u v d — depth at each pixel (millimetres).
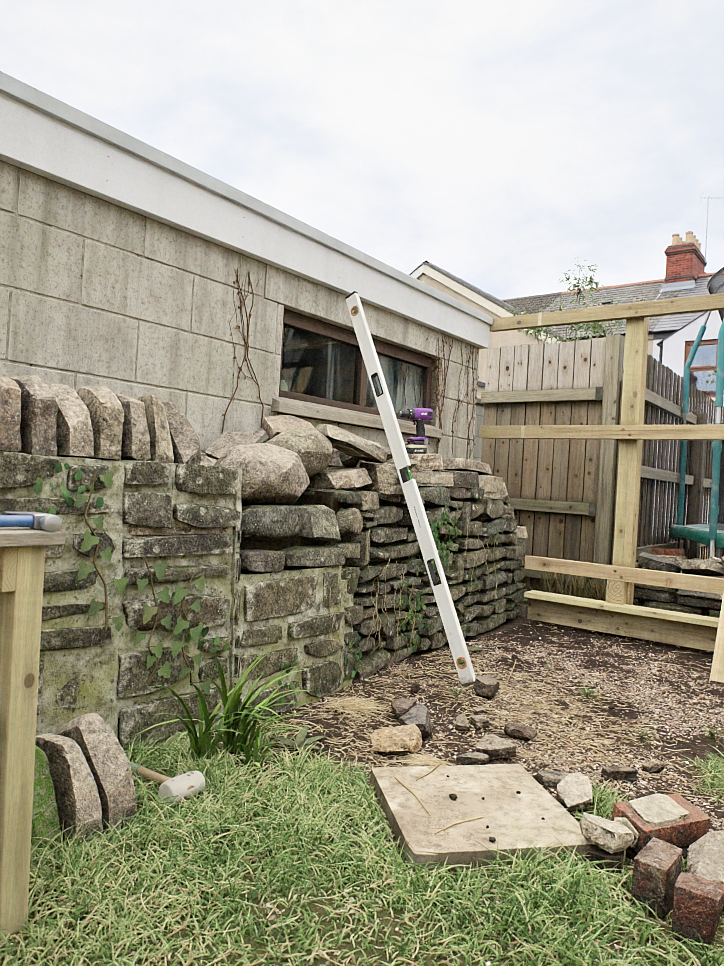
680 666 3238
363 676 2745
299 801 1549
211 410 2687
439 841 1433
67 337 2207
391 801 1608
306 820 1556
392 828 1545
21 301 2085
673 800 1549
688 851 1412
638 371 3827
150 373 2460
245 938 1152
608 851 1415
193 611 2007
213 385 2689
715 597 3710
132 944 1110
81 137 2162
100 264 2285
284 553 2291
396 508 3012
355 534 2710
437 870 1364
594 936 1150
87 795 1420
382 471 2916
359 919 1219
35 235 2109
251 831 1462
